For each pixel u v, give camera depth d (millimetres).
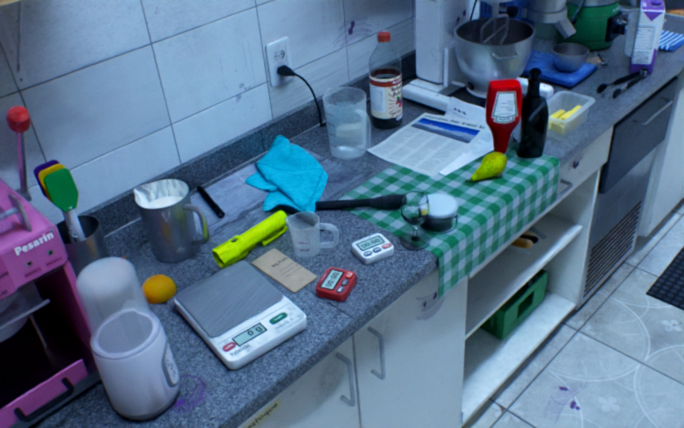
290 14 1722
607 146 1974
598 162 1967
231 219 1545
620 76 2035
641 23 1961
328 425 1380
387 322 1404
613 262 2536
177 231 1383
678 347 2292
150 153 1565
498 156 1583
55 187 1247
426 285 1470
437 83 1964
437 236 1436
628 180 2318
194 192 1658
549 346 2336
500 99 1568
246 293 1279
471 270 1516
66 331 1223
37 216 1014
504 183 1589
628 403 2115
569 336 2368
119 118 1473
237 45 1635
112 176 1513
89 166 1463
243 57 1662
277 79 1759
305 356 1178
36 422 1100
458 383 1800
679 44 2191
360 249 1387
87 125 1424
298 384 1246
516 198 1554
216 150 1675
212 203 1576
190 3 1498
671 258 2676
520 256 2073
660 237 2791
